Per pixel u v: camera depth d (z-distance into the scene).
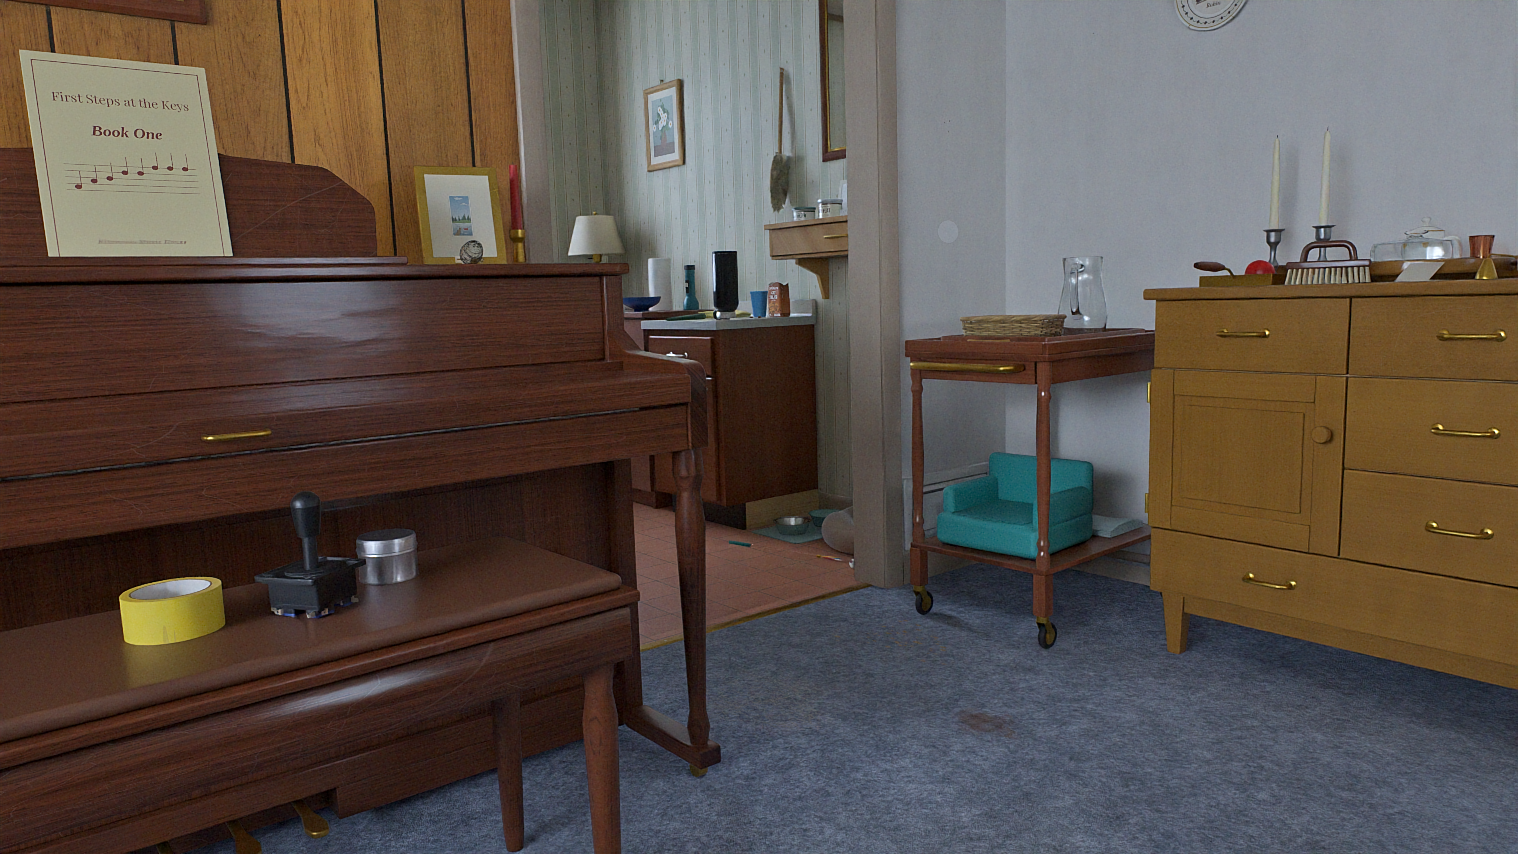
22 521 1.144
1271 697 2.093
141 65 1.481
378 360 1.632
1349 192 2.387
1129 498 2.923
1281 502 2.079
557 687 1.905
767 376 3.746
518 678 1.234
